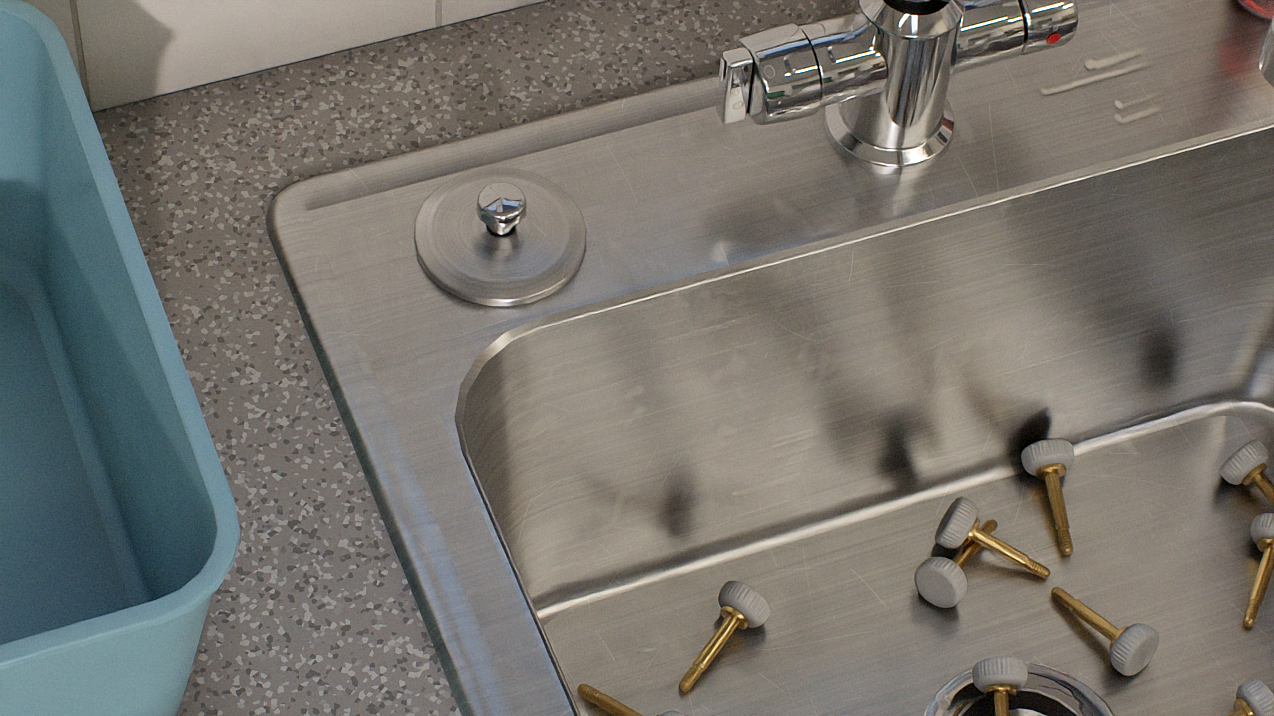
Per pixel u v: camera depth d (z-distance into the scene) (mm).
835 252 1178
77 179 1040
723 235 1172
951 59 1163
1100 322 1289
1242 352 1349
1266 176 1253
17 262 1136
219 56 1198
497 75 1219
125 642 927
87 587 1055
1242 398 1372
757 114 1153
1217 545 1328
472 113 1206
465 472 1097
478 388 1136
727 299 1175
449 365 1126
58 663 923
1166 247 1265
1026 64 1236
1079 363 1307
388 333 1134
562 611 1287
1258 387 1367
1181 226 1257
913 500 1332
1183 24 1255
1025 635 1294
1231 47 1249
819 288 1192
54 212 1088
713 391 1218
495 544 1079
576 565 1277
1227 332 1335
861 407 1268
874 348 1239
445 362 1127
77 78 1041
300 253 1152
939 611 1299
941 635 1292
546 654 1053
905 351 1249
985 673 1255
